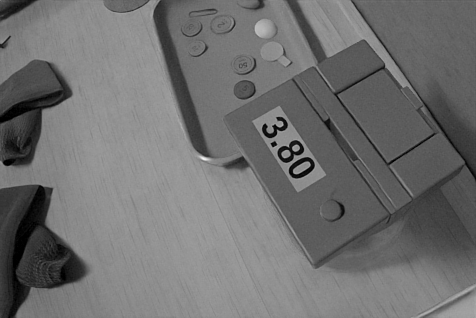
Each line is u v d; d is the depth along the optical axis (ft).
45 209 1.307
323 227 0.776
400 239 1.286
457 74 1.055
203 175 1.365
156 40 1.489
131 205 1.320
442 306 1.181
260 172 0.819
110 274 1.228
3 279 1.140
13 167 1.366
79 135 1.419
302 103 0.880
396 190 0.806
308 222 0.780
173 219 1.304
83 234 1.277
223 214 1.314
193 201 1.329
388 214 0.789
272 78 1.491
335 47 1.568
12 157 1.311
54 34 1.602
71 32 1.605
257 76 1.494
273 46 1.536
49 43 1.584
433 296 1.215
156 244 1.271
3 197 1.261
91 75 1.520
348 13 1.427
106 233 1.281
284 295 1.216
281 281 1.233
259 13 1.607
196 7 1.622
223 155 1.368
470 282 1.231
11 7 1.621
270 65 1.512
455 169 0.824
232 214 1.314
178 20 1.597
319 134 0.852
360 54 0.929
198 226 1.297
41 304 1.180
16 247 1.235
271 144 0.842
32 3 1.674
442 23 1.011
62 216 1.299
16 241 1.184
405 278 1.238
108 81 1.509
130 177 1.359
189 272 1.238
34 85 1.428
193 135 1.375
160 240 1.276
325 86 0.896
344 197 0.800
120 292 1.207
